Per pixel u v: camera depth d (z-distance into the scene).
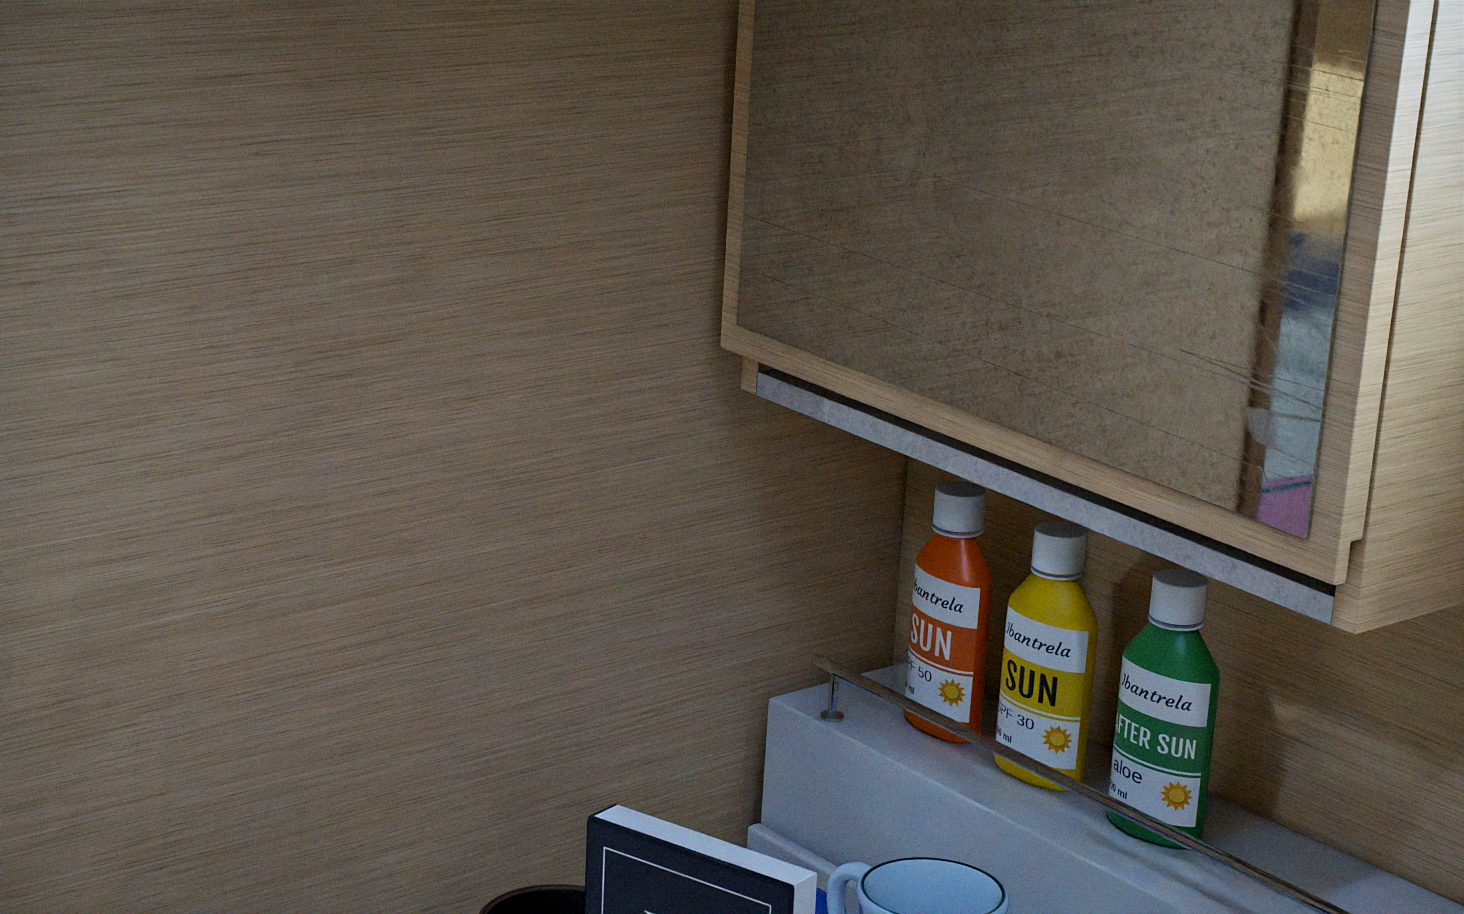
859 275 1.765
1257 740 1.867
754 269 1.838
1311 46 1.482
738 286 1.858
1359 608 1.548
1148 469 1.612
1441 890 1.783
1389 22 1.447
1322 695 1.823
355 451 1.749
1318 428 1.517
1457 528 1.585
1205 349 1.567
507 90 1.747
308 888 1.819
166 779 1.729
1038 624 1.859
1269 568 1.594
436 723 1.847
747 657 2.006
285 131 1.658
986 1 1.648
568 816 1.941
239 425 1.692
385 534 1.780
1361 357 1.493
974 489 1.919
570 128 1.784
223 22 1.614
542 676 1.892
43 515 1.628
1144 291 1.593
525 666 1.881
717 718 2.004
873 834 1.942
